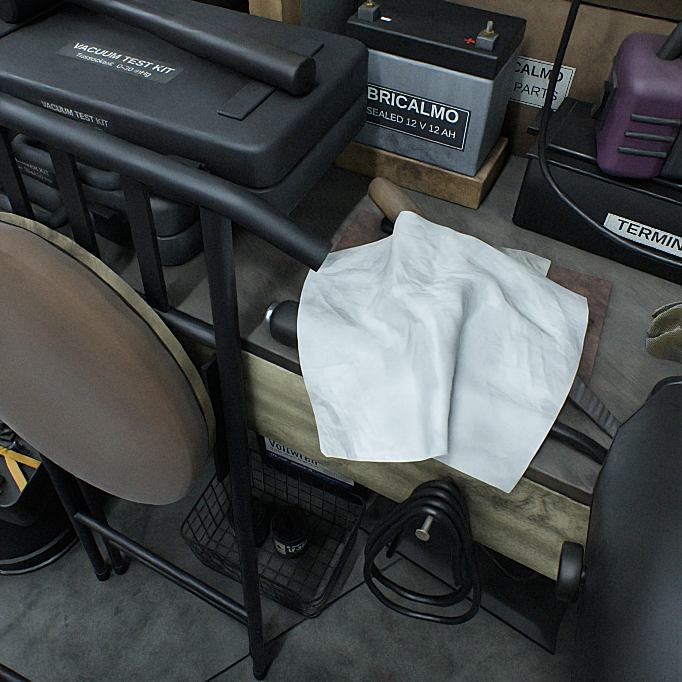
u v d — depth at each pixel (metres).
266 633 1.236
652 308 0.603
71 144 0.471
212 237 0.474
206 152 0.504
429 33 0.594
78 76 0.549
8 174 0.564
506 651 1.222
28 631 1.231
